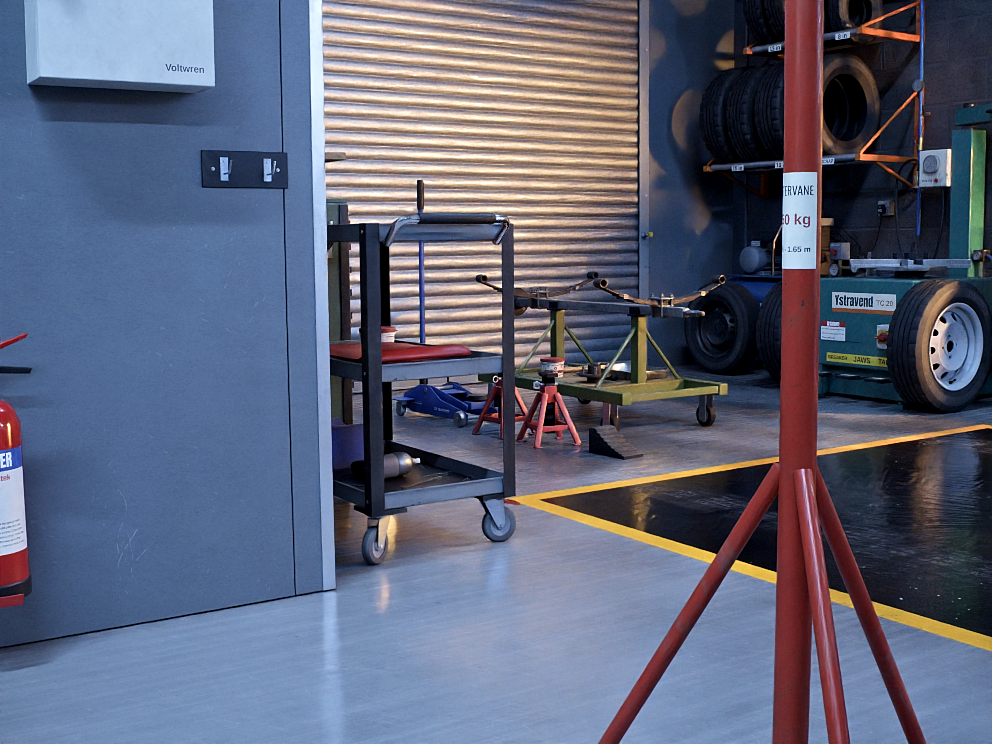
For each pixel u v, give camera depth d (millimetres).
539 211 6947
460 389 5495
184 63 2355
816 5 1435
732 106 6949
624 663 2275
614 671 2233
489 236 3067
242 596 2649
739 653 2321
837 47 6805
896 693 1666
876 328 5779
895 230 6815
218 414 2581
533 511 3575
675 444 4726
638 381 5101
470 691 2140
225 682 2188
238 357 2596
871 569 2900
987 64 6232
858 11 6674
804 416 1488
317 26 2628
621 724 1656
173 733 1956
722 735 1933
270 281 2622
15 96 2290
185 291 2516
